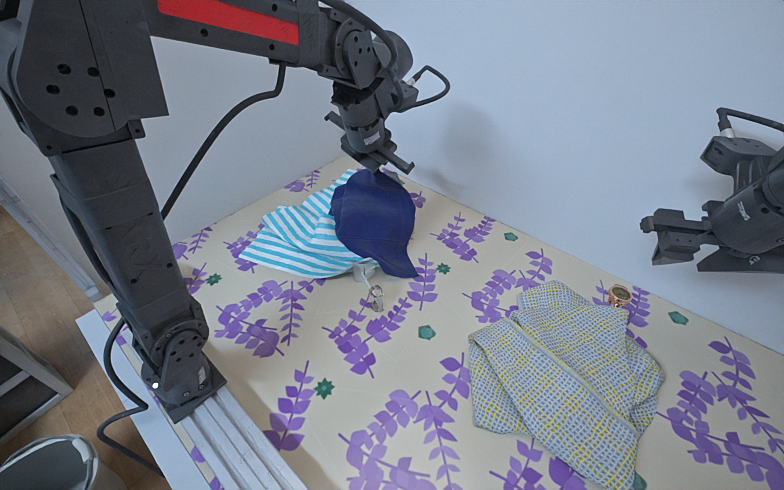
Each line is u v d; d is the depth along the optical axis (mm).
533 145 606
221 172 690
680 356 517
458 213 762
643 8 426
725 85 413
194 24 252
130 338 498
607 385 437
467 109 655
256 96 331
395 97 502
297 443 427
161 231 303
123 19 207
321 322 555
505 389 454
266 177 780
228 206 739
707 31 400
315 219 715
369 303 583
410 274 623
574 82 516
